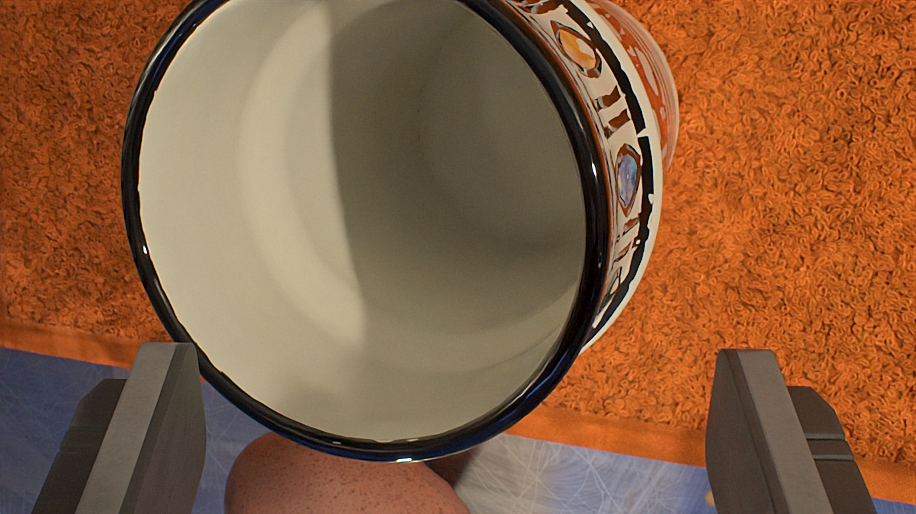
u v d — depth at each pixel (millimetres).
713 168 289
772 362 164
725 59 282
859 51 271
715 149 288
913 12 265
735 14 279
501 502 335
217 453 366
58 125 353
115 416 154
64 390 382
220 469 367
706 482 313
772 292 291
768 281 290
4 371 389
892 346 283
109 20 339
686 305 299
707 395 302
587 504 326
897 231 277
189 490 169
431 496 307
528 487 331
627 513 323
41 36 348
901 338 282
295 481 304
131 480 144
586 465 324
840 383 290
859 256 281
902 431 287
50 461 391
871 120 274
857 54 272
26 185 363
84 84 347
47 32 347
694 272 296
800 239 285
